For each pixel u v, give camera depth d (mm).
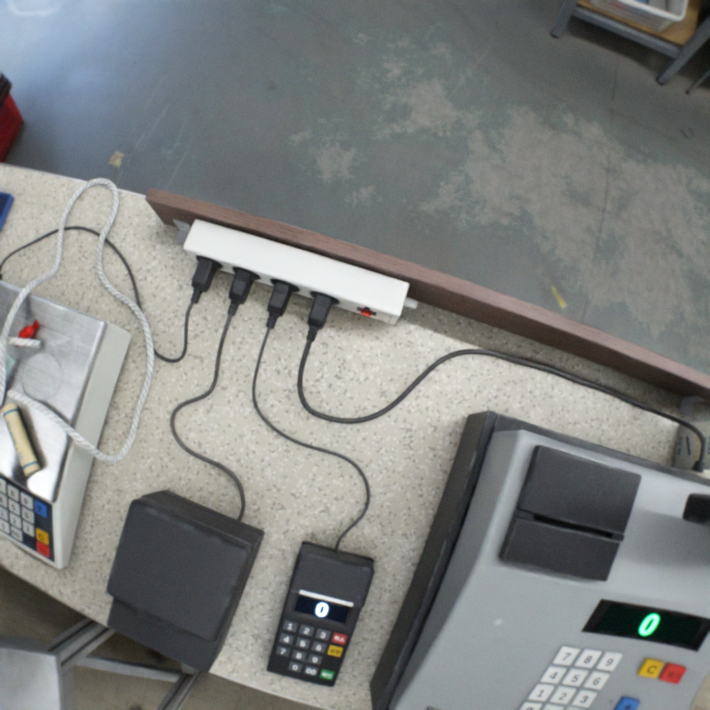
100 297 721
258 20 1831
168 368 706
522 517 465
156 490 682
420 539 673
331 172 1725
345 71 1787
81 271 726
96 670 1476
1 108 1592
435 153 1736
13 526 615
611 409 696
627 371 683
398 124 1752
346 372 705
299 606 618
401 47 1806
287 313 716
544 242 1690
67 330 592
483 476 561
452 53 1803
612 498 466
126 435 693
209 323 714
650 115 1777
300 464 688
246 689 1478
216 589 539
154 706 1460
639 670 473
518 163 1732
